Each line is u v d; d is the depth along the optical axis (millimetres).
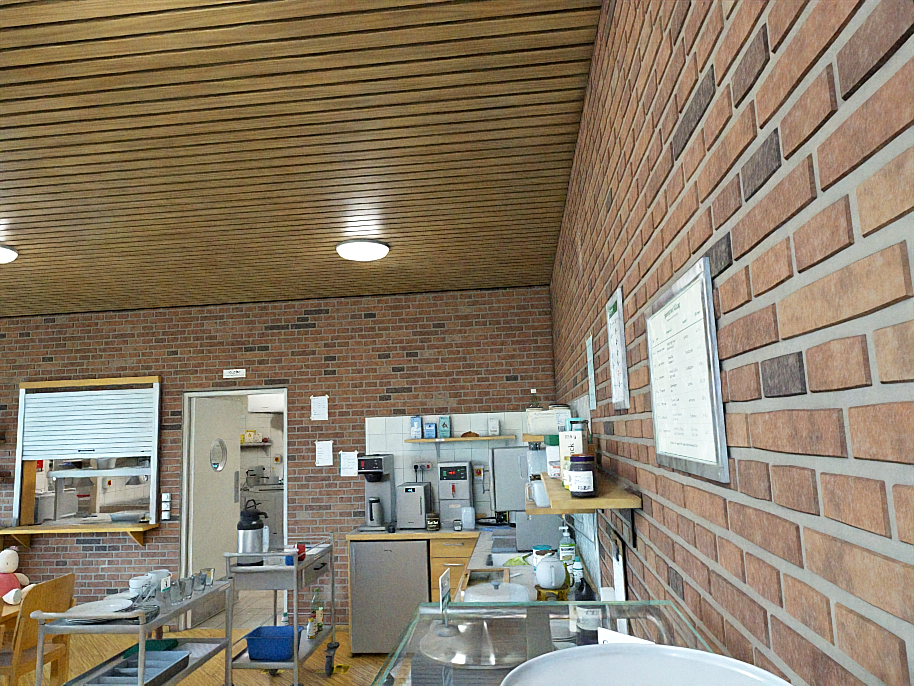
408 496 4942
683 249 1096
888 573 517
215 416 6167
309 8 1825
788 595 722
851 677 588
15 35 1898
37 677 2710
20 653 3469
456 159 2885
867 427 538
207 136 2578
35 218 3442
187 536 5667
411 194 3293
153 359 5853
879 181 503
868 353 536
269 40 1984
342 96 2325
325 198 3305
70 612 2853
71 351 5952
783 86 666
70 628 2748
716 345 931
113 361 5894
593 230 2325
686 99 1034
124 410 5786
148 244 3972
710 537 1018
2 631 3348
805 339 653
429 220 3712
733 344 862
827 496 616
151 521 5612
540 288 5555
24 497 5833
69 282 4840
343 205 3420
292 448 5603
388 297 5693
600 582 2631
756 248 773
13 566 3782
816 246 612
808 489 655
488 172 3045
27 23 1846
